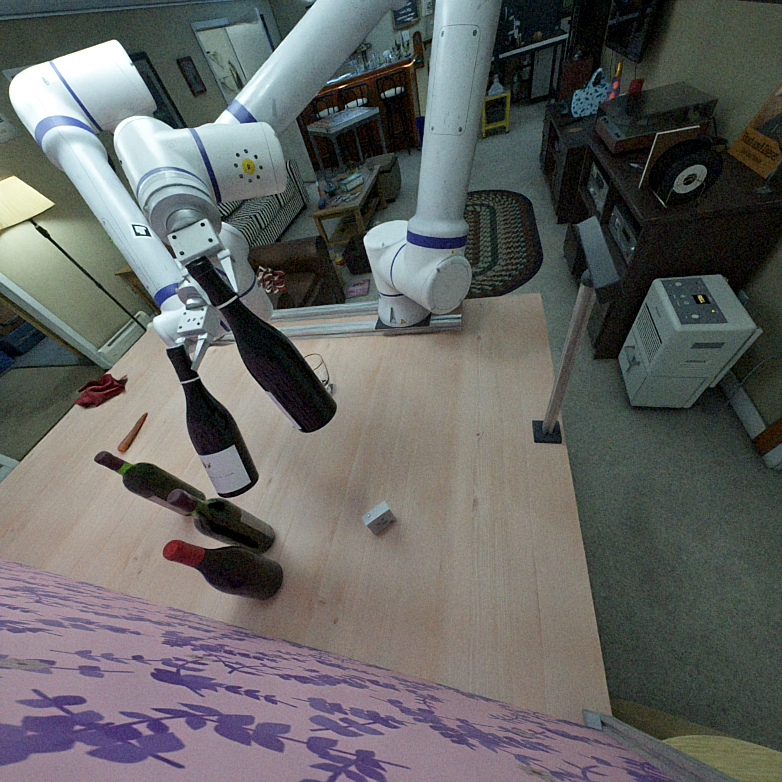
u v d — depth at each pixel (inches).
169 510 35.46
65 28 107.20
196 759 5.21
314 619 25.30
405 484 30.62
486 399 34.53
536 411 32.14
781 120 45.78
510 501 27.32
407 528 27.98
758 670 37.47
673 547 46.56
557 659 20.53
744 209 44.29
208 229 17.30
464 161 26.42
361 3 21.96
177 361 20.76
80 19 111.19
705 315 45.80
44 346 150.58
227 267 17.17
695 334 45.53
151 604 26.74
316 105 188.56
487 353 38.71
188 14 151.97
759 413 52.05
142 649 11.36
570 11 177.97
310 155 227.32
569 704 19.19
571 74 119.02
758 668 37.56
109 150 119.89
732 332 44.02
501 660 21.15
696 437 55.27
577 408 64.15
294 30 21.88
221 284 16.28
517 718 15.66
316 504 31.57
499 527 26.25
